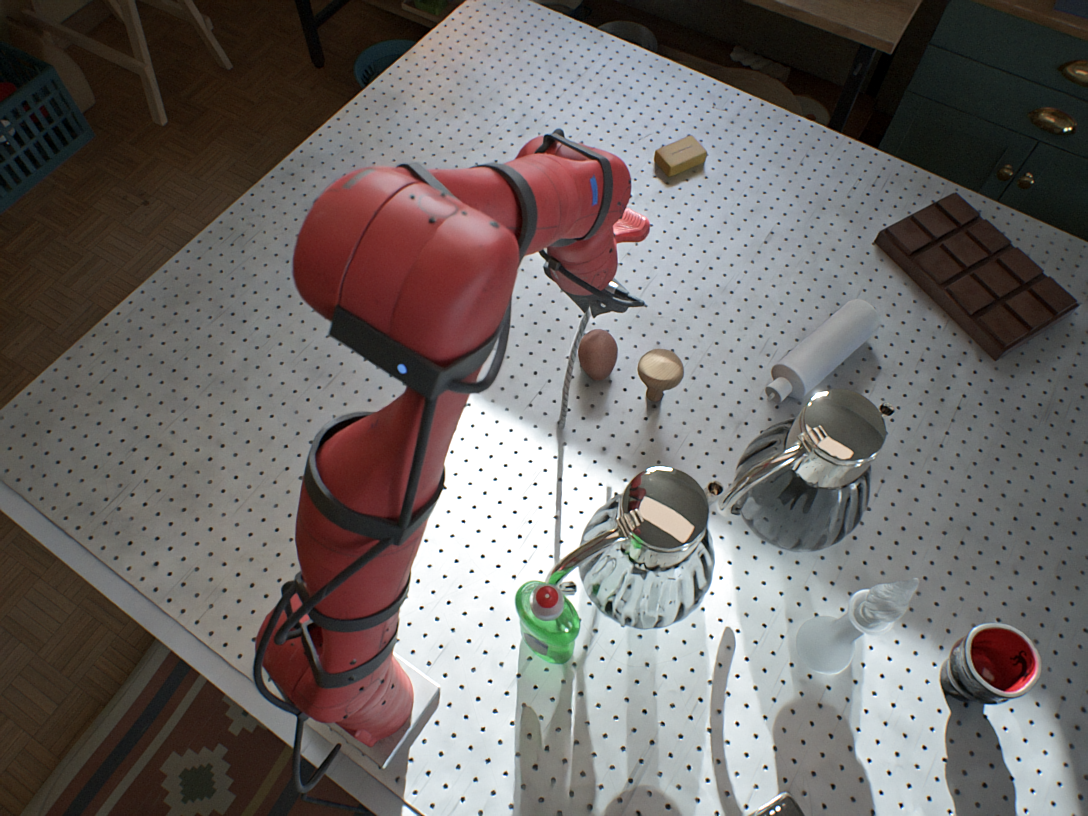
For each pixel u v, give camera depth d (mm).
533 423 1165
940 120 1847
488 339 441
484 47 1573
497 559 1065
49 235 2241
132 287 2154
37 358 2041
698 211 1375
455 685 985
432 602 1036
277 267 1301
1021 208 1916
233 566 1056
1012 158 1824
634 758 946
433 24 2444
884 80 2332
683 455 1142
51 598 1739
